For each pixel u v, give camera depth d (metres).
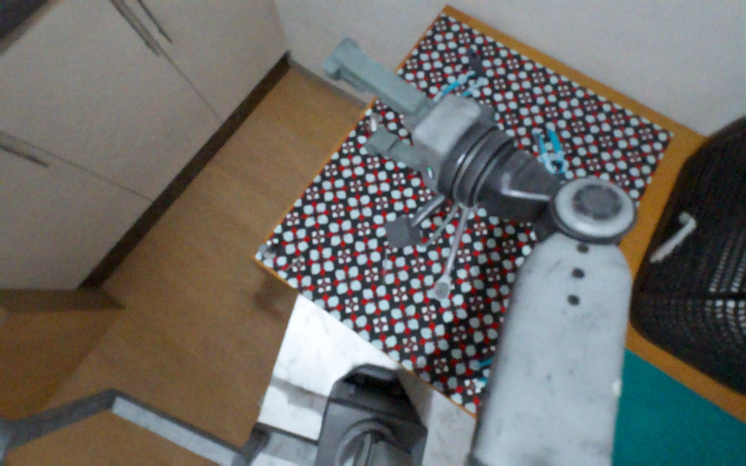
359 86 0.242
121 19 0.873
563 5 0.709
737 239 0.482
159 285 1.413
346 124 1.610
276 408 0.751
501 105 0.762
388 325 0.638
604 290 0.165
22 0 0.682
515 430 0.147
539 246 0.186
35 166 0.895
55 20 0.758
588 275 0.170
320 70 1.558
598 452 0.137
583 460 0.137
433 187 0.276
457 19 0.827
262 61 1.433
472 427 0.740
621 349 0.154
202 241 1.462
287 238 0.683
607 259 0.171
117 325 1.371
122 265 1.436
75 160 0.979
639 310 0.600
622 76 0.763
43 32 0.752
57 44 0.786
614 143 0.736
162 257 1.444
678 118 0.769
